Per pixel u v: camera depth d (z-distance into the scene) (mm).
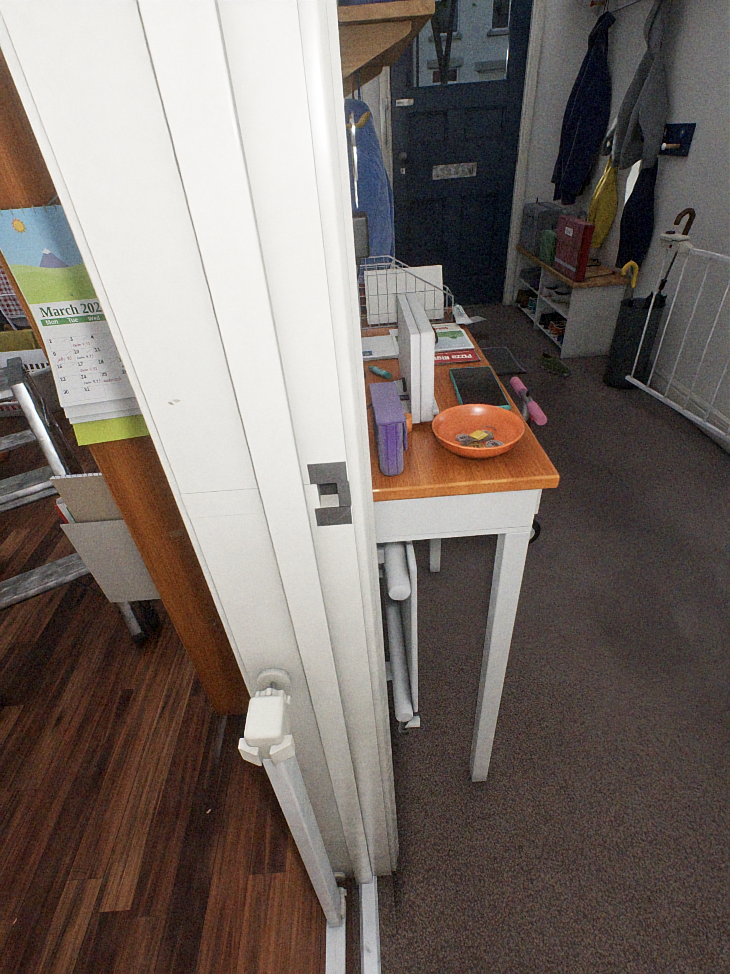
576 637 1390
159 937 929
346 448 388
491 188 3396
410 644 944
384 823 825
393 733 1206
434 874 977
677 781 1081
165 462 390
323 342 330
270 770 529
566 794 1074
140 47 240
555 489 1940
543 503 1876
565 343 2904
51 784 1166
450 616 1478
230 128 250
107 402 707
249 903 960
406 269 1059
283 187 277
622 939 884
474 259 3682
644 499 1854
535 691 1269
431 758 1153
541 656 1349
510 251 3628
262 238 292
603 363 2862
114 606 1603
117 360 685
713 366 2134
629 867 966
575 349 2929
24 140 547
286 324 322
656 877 951
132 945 923
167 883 995
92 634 1517
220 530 426
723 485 1890
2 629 1558
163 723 1268
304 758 679
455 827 1038
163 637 1489
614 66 2728
